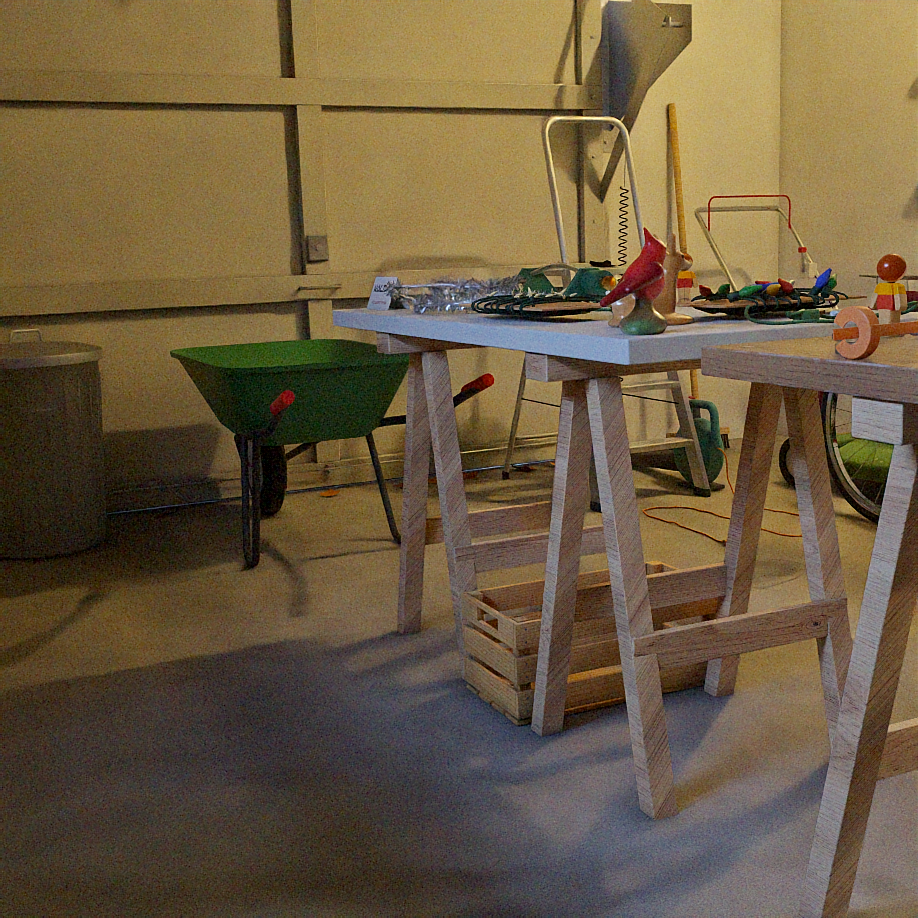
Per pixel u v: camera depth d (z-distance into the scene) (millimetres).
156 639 2765
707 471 4126
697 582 2192
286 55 4178
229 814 1885
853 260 4792
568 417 1925
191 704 2355
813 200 4965
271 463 3891
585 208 4714
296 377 3263
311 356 4062
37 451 3485
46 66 3862
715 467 4126
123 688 2456
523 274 2769
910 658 2463
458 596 2414
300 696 2376
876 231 4662
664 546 3437
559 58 4616
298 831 1821
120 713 2321
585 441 1944
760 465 2124
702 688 2341
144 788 1988
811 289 1943
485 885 1648
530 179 4638
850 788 1408
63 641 2775
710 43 4904
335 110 4278
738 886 1622
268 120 4184
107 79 3908
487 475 4601
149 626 2864
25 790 1997
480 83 4453
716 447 4112
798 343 1426
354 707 2308
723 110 4977
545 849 1740
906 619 1340
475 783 1962
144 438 4162
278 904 1619
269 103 4139
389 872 1691
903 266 1449
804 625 1956
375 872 1693
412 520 2629
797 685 2338
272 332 4298
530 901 1603
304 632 2776
